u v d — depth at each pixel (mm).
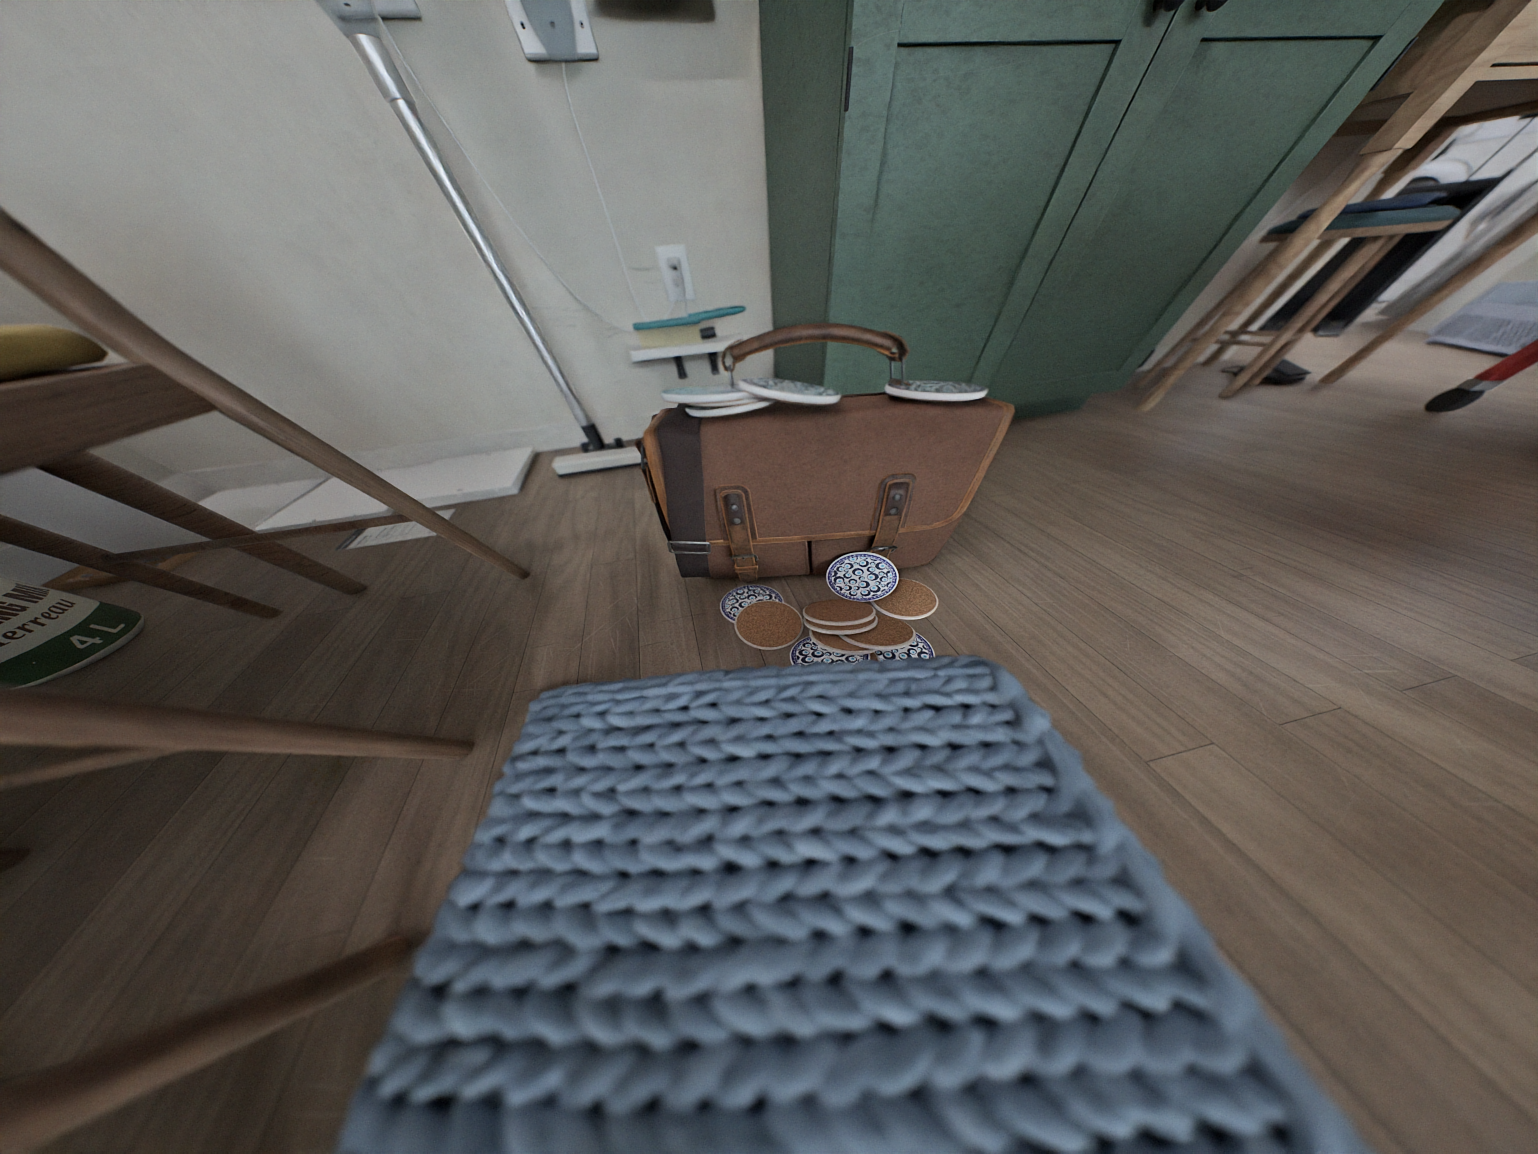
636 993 163
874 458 362
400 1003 173
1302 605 460
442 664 481
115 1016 255
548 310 814
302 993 217
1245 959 240
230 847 331
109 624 539
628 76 581
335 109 551
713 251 788
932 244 588
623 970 169
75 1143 216
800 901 184
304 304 722
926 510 414
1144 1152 128
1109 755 341
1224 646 422
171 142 545
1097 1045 145
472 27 520
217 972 269
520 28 521
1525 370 1059
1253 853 281
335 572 580
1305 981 232
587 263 761
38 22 457
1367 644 412
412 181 623
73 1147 215
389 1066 157
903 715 257
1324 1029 217
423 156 509
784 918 176
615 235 734
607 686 290
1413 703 359
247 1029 195
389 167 606
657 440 345
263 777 380
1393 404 932
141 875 319
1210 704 372
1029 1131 131
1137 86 481
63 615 505
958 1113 134
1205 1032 145
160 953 279
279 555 516
